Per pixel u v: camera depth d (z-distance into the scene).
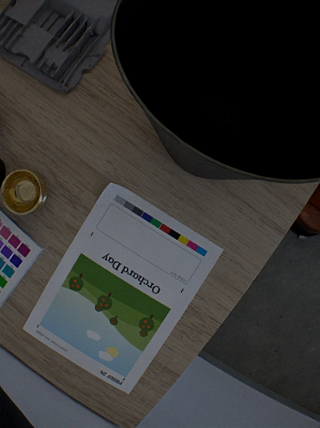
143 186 0.603
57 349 0.574
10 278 0.561
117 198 0.597
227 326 1.468
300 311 1.495
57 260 0.585
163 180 0.606
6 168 0.587
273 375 1.469
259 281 1.490
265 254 0.611
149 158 0.606
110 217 0.595
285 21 0.398
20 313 0.573
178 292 0.596
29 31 0.582
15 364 0.557
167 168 0.607
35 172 0.555
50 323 0.576
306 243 1.514
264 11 0.400
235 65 0.506
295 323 1.490
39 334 0.573
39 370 0.568
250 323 1.476
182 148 0.351
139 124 0.608
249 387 1.338
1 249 0.562
